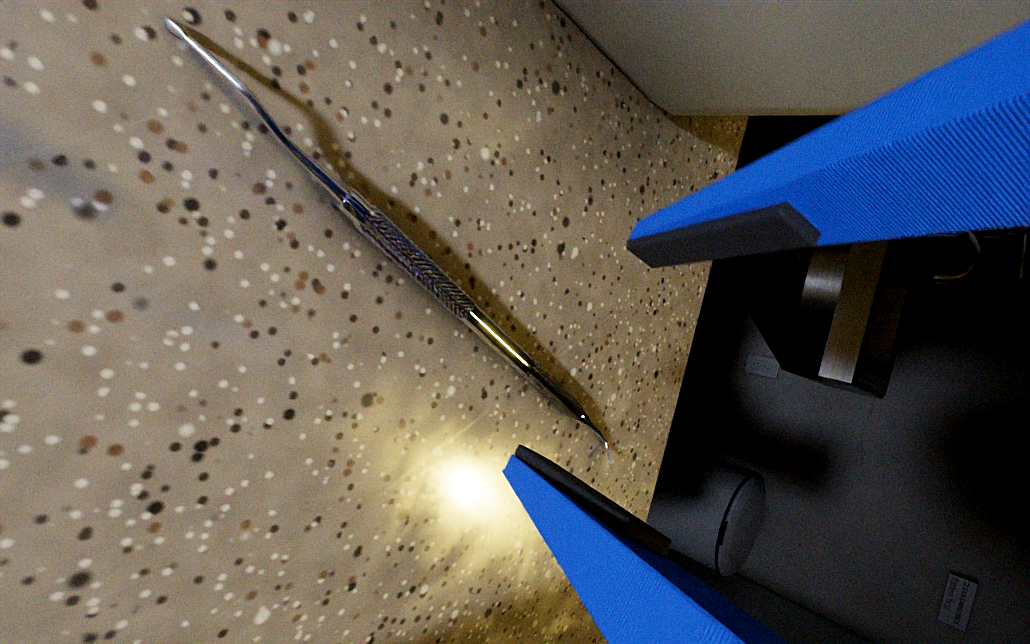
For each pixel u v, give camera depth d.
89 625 0.081
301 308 0.096
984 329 1.485
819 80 0.122
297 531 0.104
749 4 0.103
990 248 1.058
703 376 2.014
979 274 1.241
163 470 0.084
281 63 0.086
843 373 0.761
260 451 0.096
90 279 0.073
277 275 0.092
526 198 0.134
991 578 1.403
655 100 0.157
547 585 0.178
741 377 1.917
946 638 1.444
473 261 0.125
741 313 1.951
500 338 0.128
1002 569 1.391
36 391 0.071
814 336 0.795
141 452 0.082
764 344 1.879
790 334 0.819
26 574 0.074
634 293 0.182
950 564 1.461
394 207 0.106
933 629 1.465
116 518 0.081
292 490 0.102
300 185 0.092
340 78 0.093
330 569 0.112
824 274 0.798
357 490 0.113
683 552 1.669
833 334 0.777
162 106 0.075
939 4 0.090
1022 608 1.356
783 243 0.061
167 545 0.087
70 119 0.068
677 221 0.073
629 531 0.051
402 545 0.126
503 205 0.128
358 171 0.099
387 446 0.117
